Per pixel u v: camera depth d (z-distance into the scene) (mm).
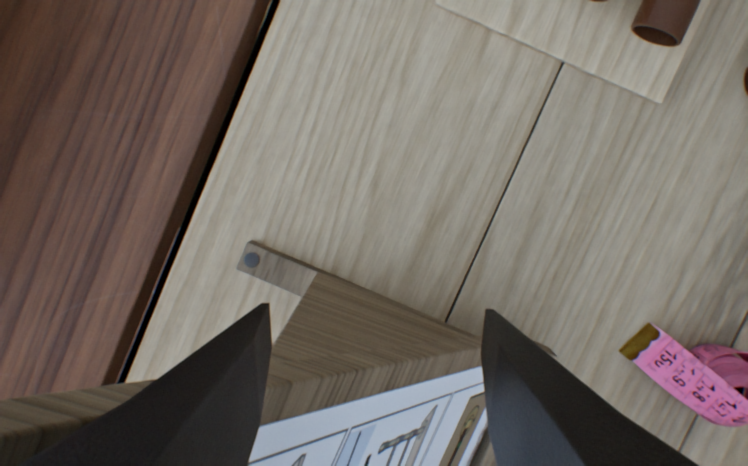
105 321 368
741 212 361
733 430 374
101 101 356
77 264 365
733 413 335
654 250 363
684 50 347
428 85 355
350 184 360
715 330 368
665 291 366
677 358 350
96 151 359
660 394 372
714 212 361
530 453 96
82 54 353
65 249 364
